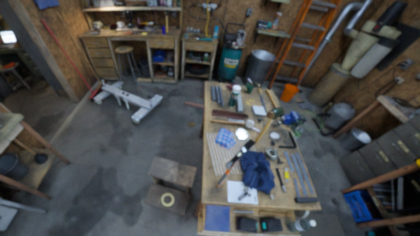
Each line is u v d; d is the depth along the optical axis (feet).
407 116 4.131
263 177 2.702
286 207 2.538
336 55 7.844
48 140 6.424
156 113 7.623
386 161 4.309
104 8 6.794
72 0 6.223
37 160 4.600
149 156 6.127
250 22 7.356
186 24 7.871
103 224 4.507
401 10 4.492
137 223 4.600
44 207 4.665
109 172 5.627
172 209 4.170
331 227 4.505
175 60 7.917
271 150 3.205
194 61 8.437
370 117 6.129
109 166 5.780
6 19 4.982
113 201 4.979
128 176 5.570
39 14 4.894
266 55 8.466
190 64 9.310
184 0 6.917
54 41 5.790
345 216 4.721
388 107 4.617
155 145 6.458
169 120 7.352
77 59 7.363
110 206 4.869
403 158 3.862
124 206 4.901
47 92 8.727
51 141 6.396
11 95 8.570
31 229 4.214
